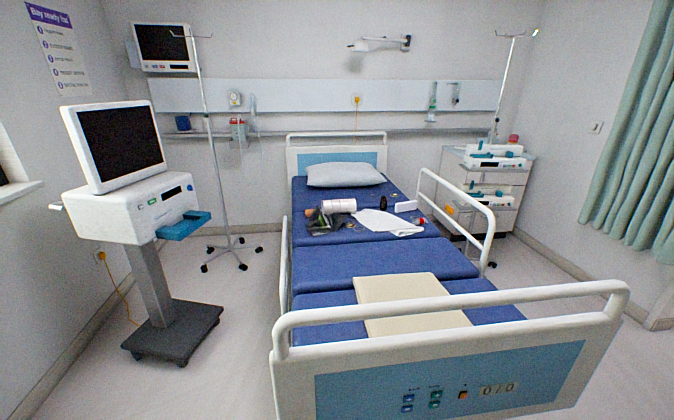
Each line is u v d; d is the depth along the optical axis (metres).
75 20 1.804
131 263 1.502
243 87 2.372
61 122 1.650
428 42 2.493
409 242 1.518
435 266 1.323
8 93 1.351
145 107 1.323
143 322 1.897
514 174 2.580
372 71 2.527
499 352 0.747
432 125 2.811
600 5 2.052
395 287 1.156
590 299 2.126
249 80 2.357
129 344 1.583
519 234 2.913
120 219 1.181
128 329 1.843
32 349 1.397
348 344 0.687
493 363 0.764
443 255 1.407
